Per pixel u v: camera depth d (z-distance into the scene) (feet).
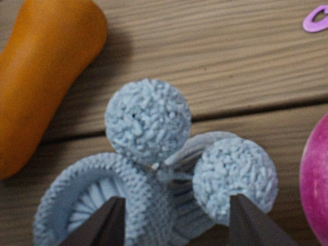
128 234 0.479
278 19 0.795
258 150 0.508
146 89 0.486
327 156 0.456
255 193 0.462
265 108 0.724
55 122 0.844
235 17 0.830
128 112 0.472
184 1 0.894
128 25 0.912
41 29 0.739
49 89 0.756
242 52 0.784
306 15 0.780
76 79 0.883
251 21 0.813
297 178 0.641
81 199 0.563
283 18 0.793
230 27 0.822
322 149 0.467
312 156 0.479
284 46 0.762
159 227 0.523
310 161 0.479
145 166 0.560
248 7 0.832
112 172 0.536
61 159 0.795
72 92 0.868
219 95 0.755
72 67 0.783
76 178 0.545
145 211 0.491
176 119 0.479
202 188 0.479
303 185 0.483
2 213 0.778
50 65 0.747
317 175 0.459
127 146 0.472
